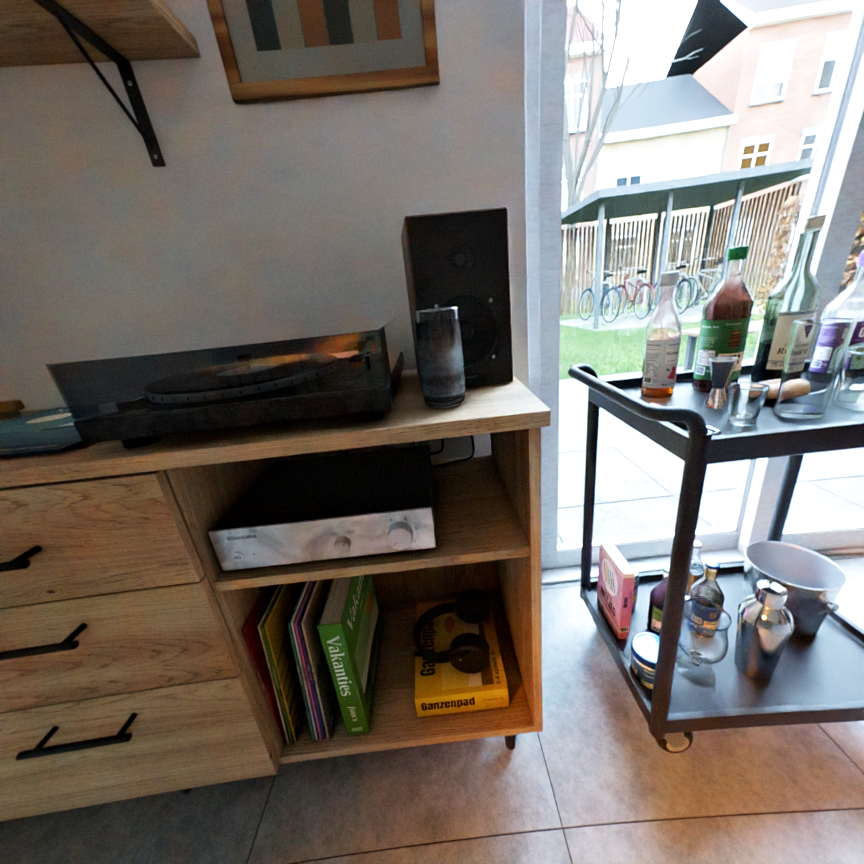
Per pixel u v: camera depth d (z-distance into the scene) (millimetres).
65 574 578
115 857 785
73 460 524
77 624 612
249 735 725
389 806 796
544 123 903
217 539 614
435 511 762
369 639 895
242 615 699
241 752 740
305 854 747
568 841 725
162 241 834
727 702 799
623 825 739
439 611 992
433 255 591
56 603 596
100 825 836
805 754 821
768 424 623
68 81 740
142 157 782
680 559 618
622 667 876
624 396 619
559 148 922
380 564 628
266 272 863
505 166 811
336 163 796
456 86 761
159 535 562
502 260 607
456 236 586
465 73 755
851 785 774
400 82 743
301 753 785
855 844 702
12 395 938
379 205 826
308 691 758
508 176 818
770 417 649
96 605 601
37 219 814
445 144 793
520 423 522
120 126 764
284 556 631
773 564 1006
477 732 785
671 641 680
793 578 989
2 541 554
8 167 783
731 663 873
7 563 521
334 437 518
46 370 920
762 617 777
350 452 1029
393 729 807
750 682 832
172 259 847
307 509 646
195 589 600
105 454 535
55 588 586
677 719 756
